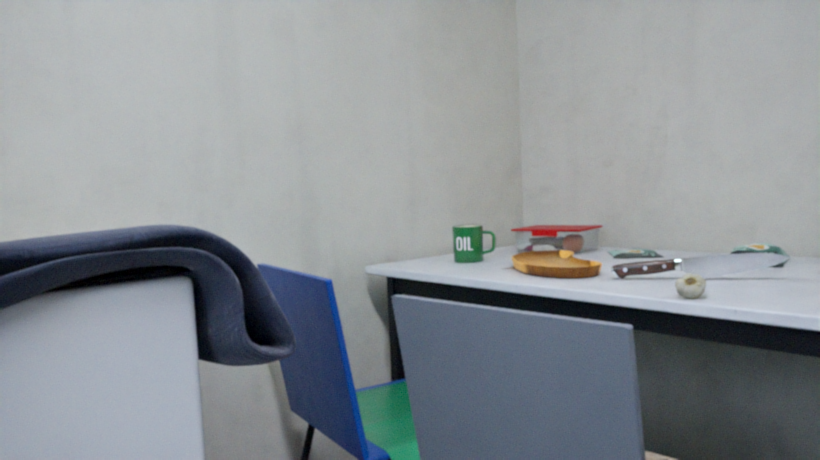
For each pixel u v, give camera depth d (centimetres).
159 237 79.0
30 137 129.3
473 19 207.4
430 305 91.0
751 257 124.2
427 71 195.7
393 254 189.4
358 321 182.1
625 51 190.3
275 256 165.1
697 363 181.0
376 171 184.7
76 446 76.9
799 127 156.1
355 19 178.6
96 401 78.2
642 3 184.8
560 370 77.4
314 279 120.1
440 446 97.2
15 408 72.6
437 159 199.3
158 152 145.7
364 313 183.4
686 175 179.2
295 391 146.4
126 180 141.4
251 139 160.0
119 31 139.5
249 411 161.7
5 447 72.1
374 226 184.7
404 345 97.3
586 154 203.6
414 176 193.6
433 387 94.9
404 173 191.2
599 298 120.2
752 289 115.6
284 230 166.6
